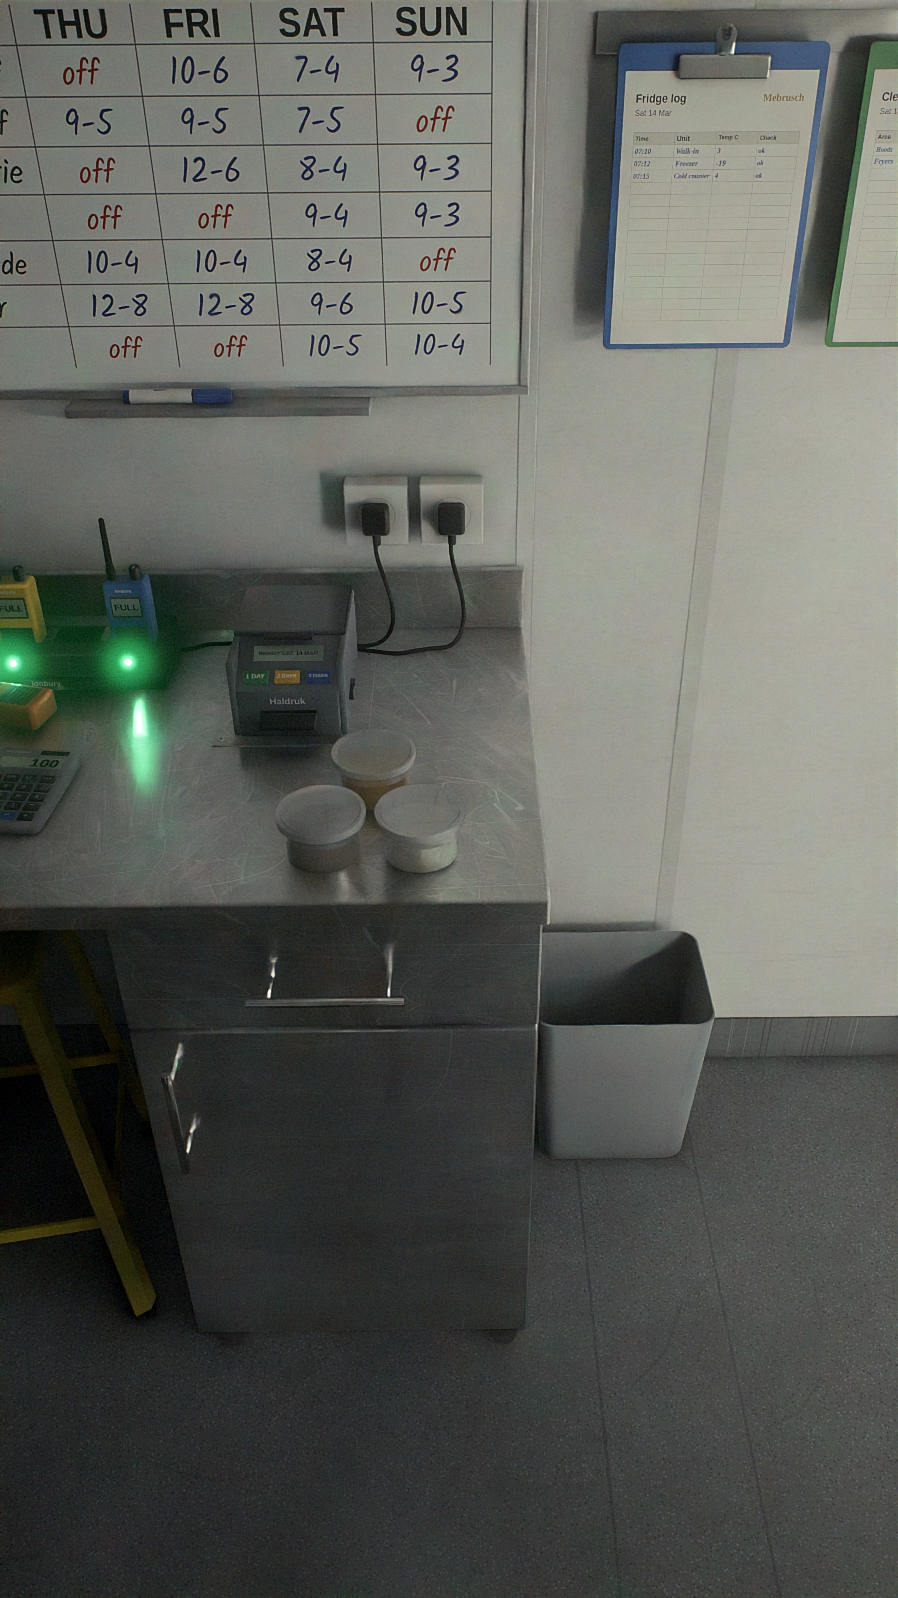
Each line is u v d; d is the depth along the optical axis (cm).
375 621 174.0
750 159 137.6
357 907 126.0
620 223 141.2
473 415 158.8
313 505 165.6
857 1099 219.6
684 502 165.9
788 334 148.4
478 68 135.1
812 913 208.4
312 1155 150.5
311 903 125.8
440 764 146.4
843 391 157.4
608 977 210.9
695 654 179.2
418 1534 160.4
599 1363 179.4
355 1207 156.5
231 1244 160.7
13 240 144.9
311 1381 177.5
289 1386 176.9
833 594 173.9
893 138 136.6
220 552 169.5
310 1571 156.9
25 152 139.5
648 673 181.1
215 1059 140.5
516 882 128.2
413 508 166.0
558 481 164.0
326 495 164.8
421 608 172.9
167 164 140.4
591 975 210.6
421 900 125.9
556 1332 183.4
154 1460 168.4
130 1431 171.7
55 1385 177.2
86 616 165.9
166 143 139.1
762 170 138.3
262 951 131.0
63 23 132.4
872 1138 212.5
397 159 140.3
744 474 163.7
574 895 205.6
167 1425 172.4
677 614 175.6
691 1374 178.0
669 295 145.7
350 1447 169.7
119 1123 188.8
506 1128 147.9
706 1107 218.3
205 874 129.6
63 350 152.2
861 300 146.2
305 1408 174.2
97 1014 195.2
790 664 180.4
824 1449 169.1
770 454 162.1
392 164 140.6
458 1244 161.2
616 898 206.1
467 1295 167.8
